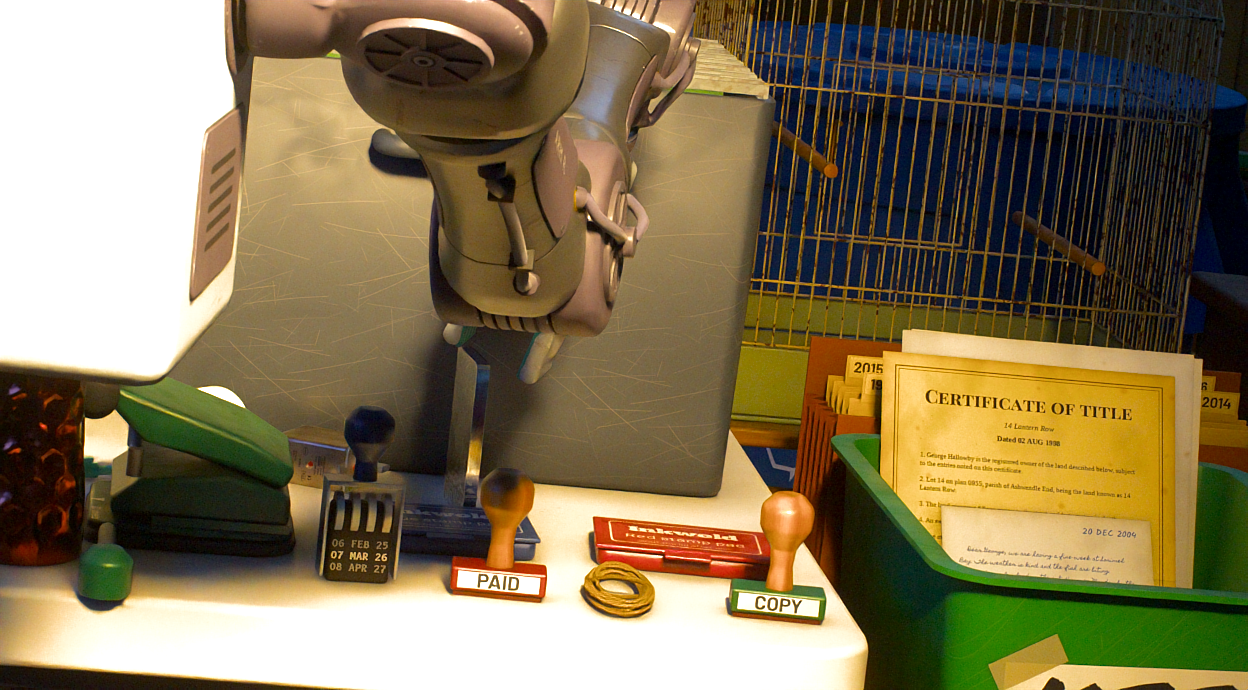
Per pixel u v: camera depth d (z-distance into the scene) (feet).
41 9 4.632
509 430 7.722
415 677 6.561
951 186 13.491
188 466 6.915
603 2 6.827
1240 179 14.264
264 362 7.646
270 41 4.918
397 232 7.614
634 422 7.742
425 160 5.433
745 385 9.719
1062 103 13.410
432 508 7.205
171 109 4.653
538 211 5.593
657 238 7.666
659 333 7.708
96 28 4.634
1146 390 8.431
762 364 9.715
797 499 6.787
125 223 4.675
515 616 6.639
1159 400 8.429
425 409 7.696
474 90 5.091
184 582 6.621
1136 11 9.680
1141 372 8.444
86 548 6.789
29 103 4.653
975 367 8.380
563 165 5.635
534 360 7.195
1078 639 7.153
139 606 6.484
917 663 7.436
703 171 7.645
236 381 7.649
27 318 4.700
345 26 4.899
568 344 7.695
